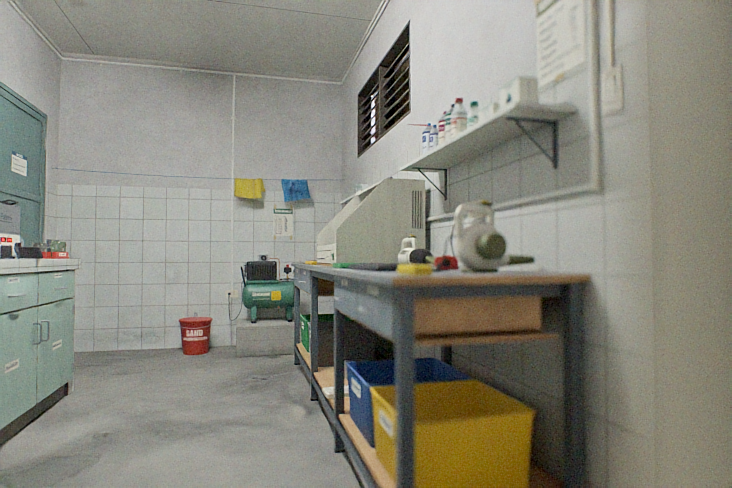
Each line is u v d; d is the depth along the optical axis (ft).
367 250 7.808
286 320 14.238
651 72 0.450
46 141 12.692
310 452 6.626
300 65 14.733
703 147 0.395
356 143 13.697
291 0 10.966
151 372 11.196
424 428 4.159
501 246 4.580
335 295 6.595
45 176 12.737
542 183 5.080
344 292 6.003
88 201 13.739
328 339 9.487
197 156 14.565
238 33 12.591
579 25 4.501
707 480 0.388
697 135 0.401
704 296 0.394
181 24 12.075
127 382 10.286
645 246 0.457
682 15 0.415
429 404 5.434
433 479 4.192
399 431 3.892
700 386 0.396
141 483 5.676
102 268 13.778
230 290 14.600
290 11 11.464
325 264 8.645
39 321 7.781
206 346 13.437
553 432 4.853
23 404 7.202
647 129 0.455
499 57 5.978
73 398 9.084
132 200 14.044
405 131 9.499
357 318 5.331
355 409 6.114
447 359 7.068
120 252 13.915
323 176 15.549
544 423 5.002
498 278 4.095
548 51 4.969
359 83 13.396
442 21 7.733
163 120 14.345
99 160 13.857
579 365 4.323
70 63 13.735
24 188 11.612
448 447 4.222
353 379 6.096
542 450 5.028
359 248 7.775
